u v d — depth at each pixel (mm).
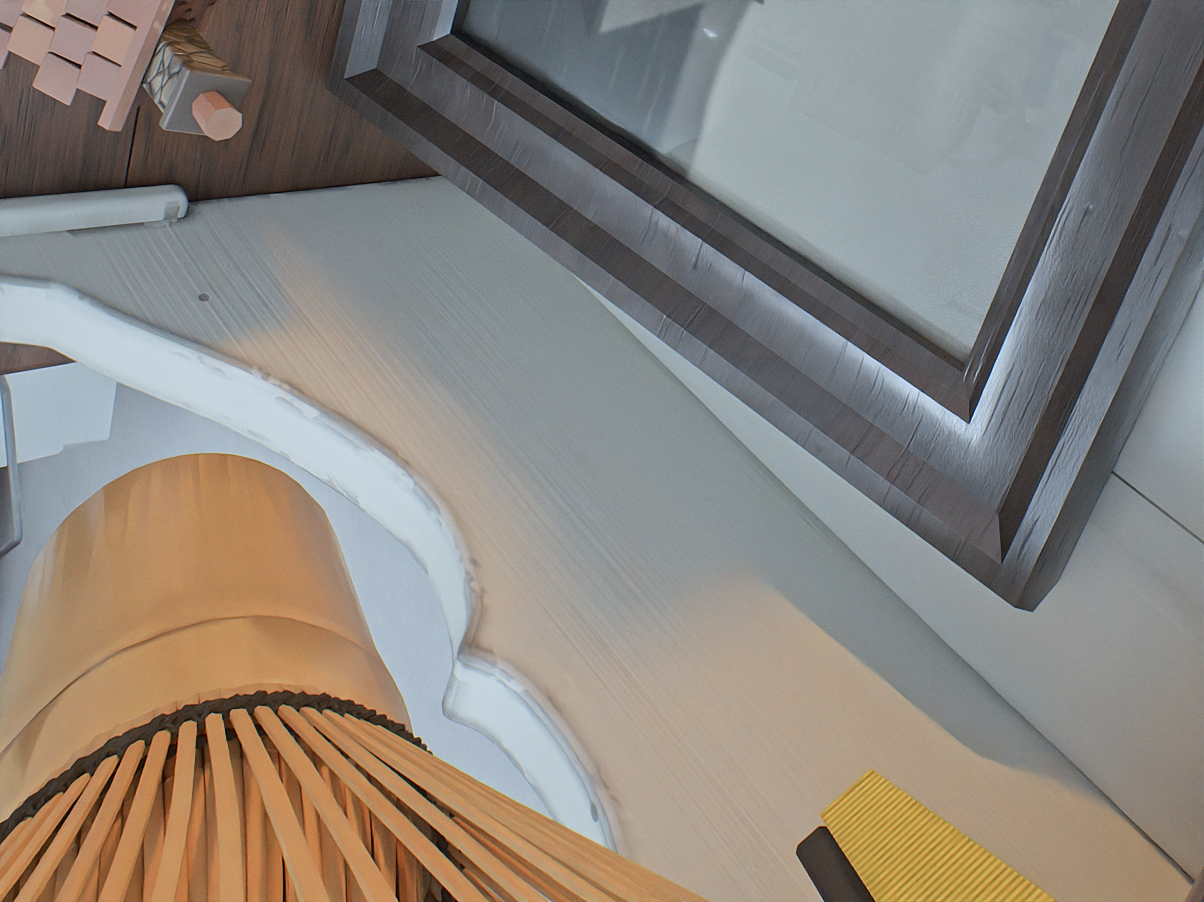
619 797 255
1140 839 286
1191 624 280
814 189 331
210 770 73
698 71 351
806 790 271
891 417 309
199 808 70
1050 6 290
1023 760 298
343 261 403
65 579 98
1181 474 290
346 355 360
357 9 407
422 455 331
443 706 282
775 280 329
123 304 348
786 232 337
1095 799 294
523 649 283
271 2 399
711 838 252
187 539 98
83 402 686
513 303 412
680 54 355
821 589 333
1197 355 288
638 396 386
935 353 308
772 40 336
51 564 103
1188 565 285
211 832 69
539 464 343
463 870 81
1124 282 267
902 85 314
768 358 327
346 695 82
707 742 275
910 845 56
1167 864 282
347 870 70
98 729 75
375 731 72
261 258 390
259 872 67
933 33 308
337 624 92
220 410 345
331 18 416
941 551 294
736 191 346
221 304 363
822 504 356
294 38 410
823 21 326
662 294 344
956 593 324
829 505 354
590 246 357
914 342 310
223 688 78
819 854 59
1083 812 289
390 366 362
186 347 342
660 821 252
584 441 358
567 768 263
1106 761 294
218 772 60
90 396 694
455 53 398
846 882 57
